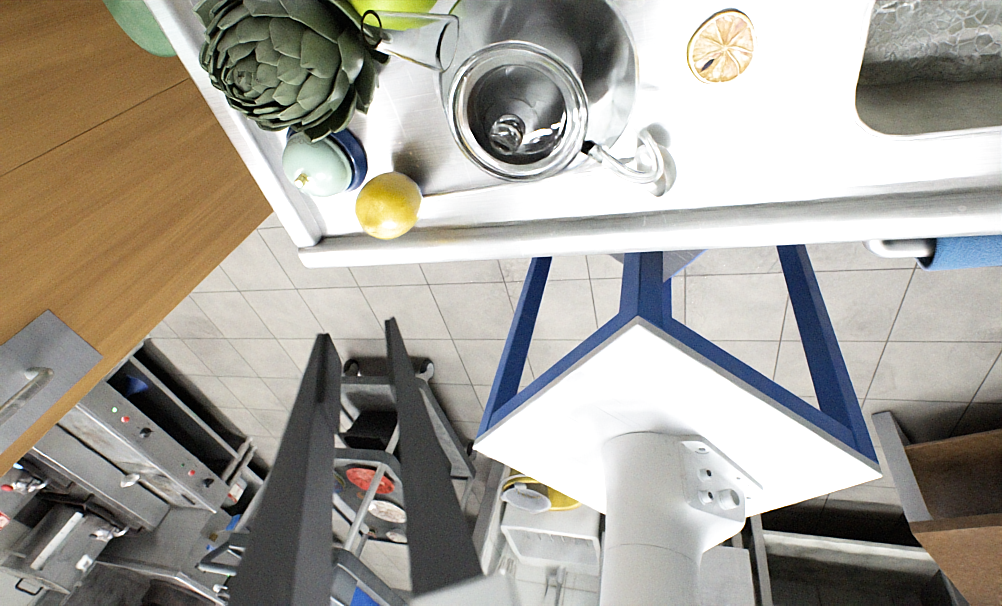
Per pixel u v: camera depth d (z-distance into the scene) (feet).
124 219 2.831
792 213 1.378
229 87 1.096
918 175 1.279
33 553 8.017
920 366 5.322
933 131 1.212
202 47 1.166
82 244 2.627
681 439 2.099
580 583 8.678
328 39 1.131
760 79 1.206
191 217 3.218
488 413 2.657
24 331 2.377
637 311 1.783
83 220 2.636
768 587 6.593
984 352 5.024
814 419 1.994
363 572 5.272
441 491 0.356
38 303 2.437
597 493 2.628
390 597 5.722
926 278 4.606
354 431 7.072
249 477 10.624
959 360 5.158
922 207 1.281
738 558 6.864
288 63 1.068
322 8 1.138
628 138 1.376
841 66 1.152
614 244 1.542
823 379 2.354
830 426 2.027
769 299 5.150
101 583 9.781
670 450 2.082
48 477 7.519
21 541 8.715
